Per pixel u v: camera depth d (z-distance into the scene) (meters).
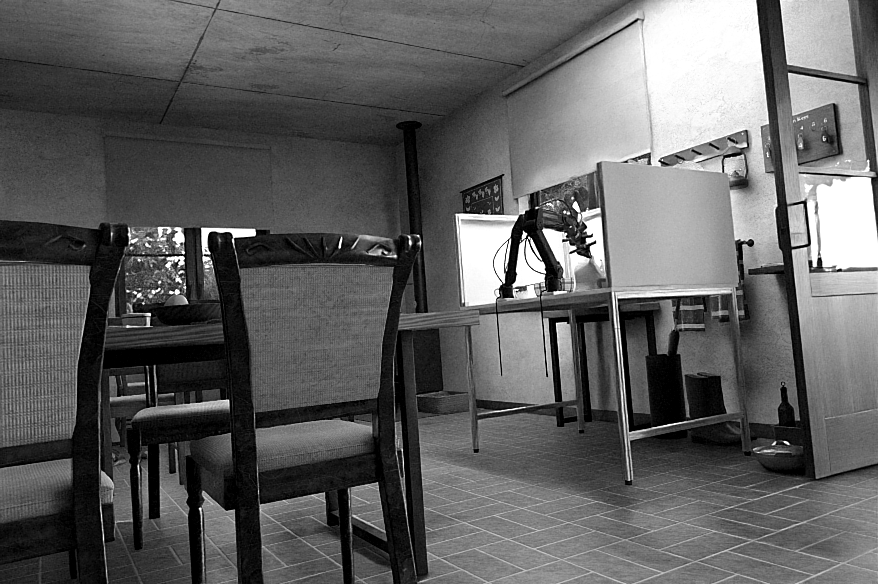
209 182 6.234
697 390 3.620
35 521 1.124
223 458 1.389
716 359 3.889
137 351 1.901
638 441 3.807
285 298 1.379
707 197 3.213
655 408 3.858
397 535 1.484
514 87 5.371
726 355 3.832
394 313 1.521
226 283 1.314
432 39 4.729
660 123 4.193
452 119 6.291
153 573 2.107
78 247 1.110
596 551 2.020
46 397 1.119
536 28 4.671
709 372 3.933
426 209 6.760
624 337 4.059
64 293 1.115
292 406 1.417
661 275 2.997
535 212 3.153
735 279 3.264
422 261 6.475
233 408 1.356
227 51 4.689
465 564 1.988
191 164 6.166
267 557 2.186
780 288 3.540
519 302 3.398
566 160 4.920
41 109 5.519
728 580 1.730
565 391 5.027
